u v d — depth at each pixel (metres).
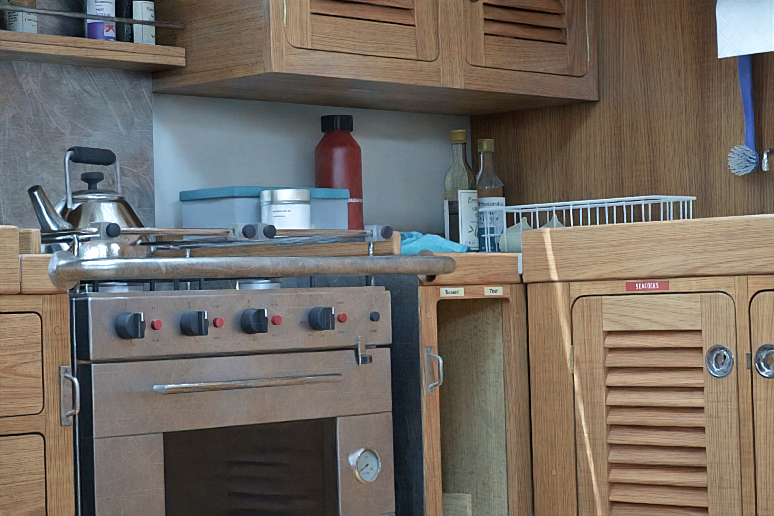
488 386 2.810
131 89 3.035
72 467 2.205
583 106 3.462
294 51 2.895
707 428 2.552
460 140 3.499
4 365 2.143
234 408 2.413
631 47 3.384
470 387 2.836
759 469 2.493
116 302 2.282
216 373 2.394
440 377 2.626
